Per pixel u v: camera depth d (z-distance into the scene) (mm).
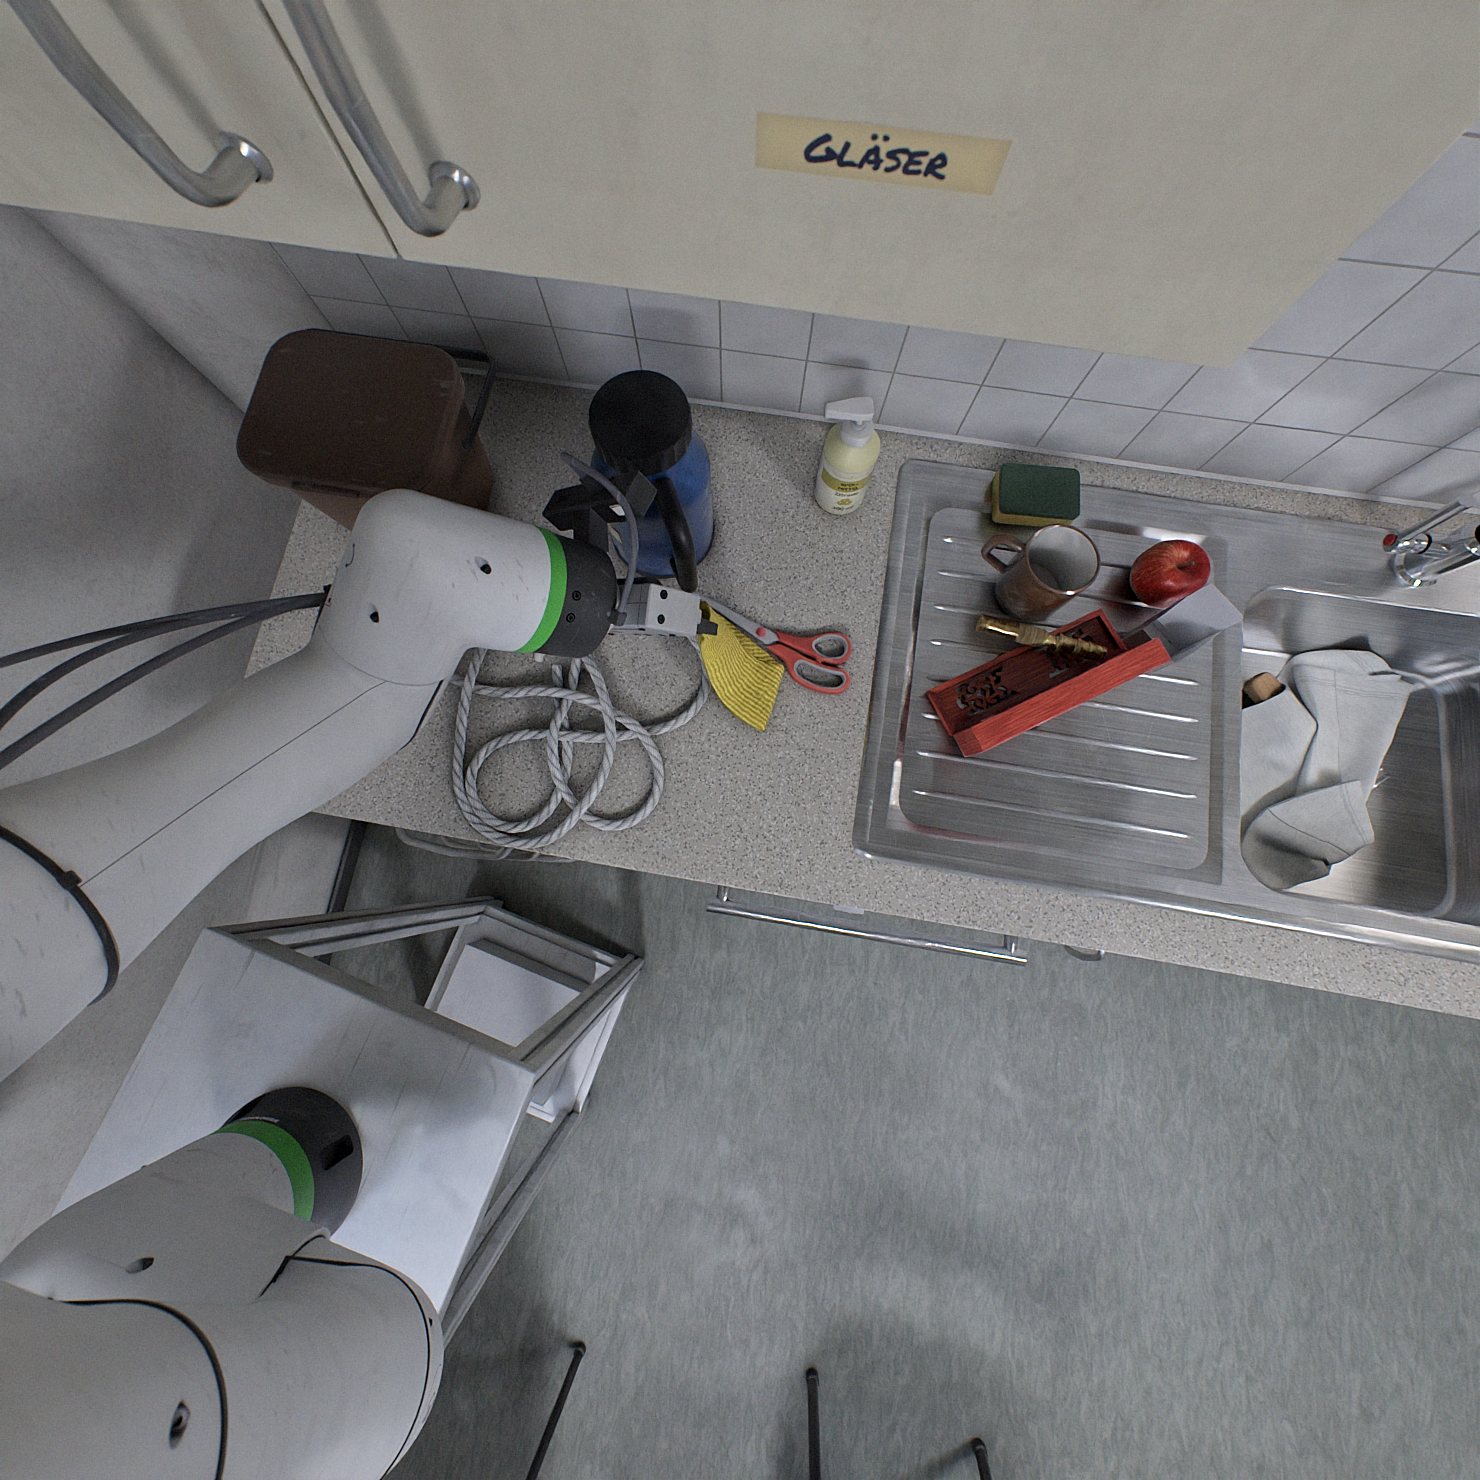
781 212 282
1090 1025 1578
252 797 421
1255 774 944
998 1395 1433
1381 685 959
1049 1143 1529
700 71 236
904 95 233
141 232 789
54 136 306
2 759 331
